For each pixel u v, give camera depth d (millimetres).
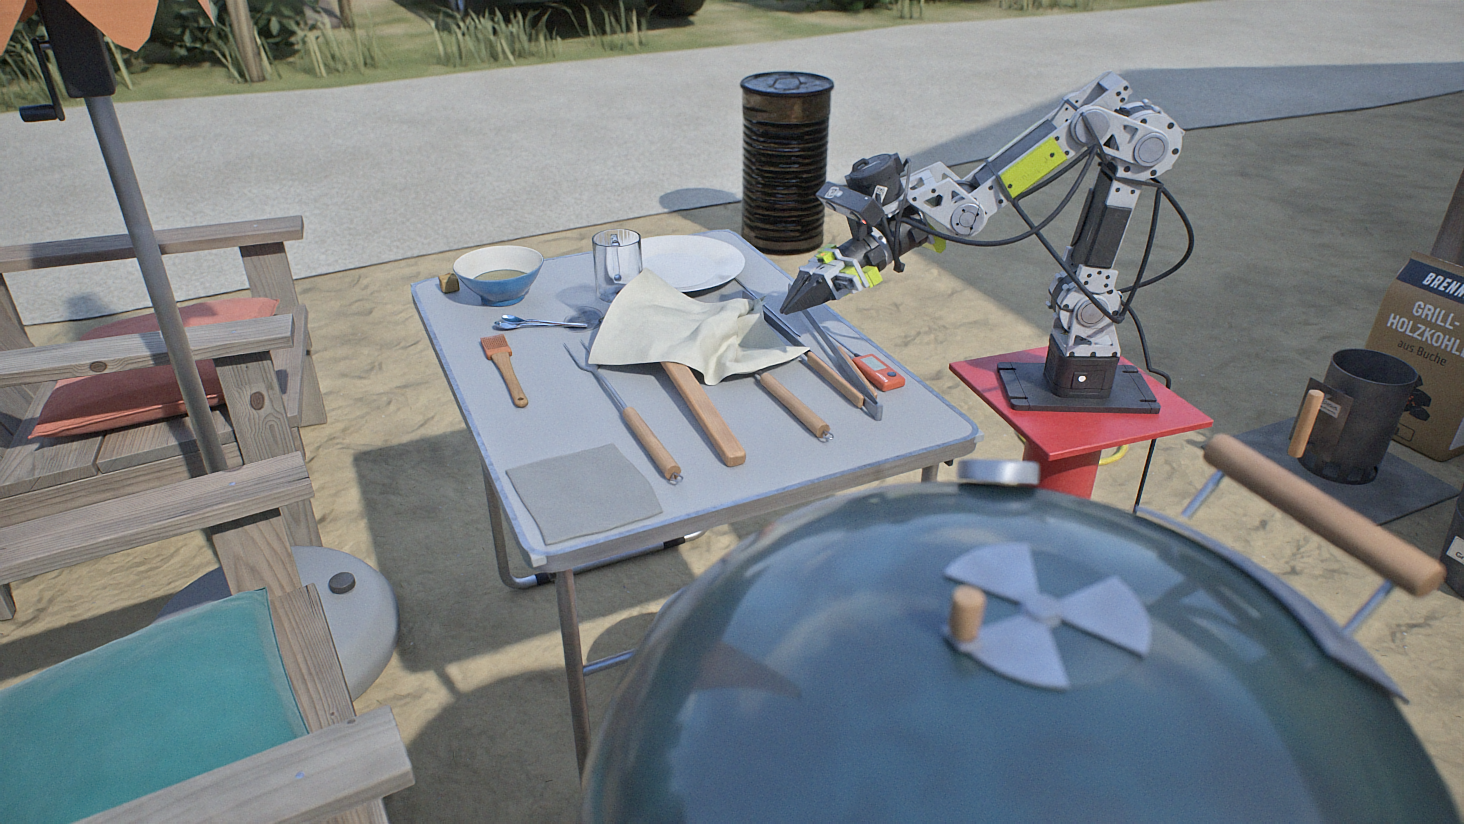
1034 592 610
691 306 1519
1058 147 1244
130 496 1388
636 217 3862
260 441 1931
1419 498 2275
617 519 1108
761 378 1359
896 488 776
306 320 2350
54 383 2169
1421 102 5361
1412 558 615
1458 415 2343
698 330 1391
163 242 2200
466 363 1432
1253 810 504
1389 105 5308
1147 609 603
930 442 1249
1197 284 3315
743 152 3460
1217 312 3128
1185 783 508
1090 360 1394
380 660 1795
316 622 1459
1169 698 546
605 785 627
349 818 1027
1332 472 2364
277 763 999
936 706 545
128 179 1372
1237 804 505
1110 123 1226
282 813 950
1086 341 1420
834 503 774
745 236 3588
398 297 3234
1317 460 2341
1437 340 2341
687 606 701
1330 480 2333
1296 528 2194
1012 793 505
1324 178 4262
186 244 2212
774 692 581
